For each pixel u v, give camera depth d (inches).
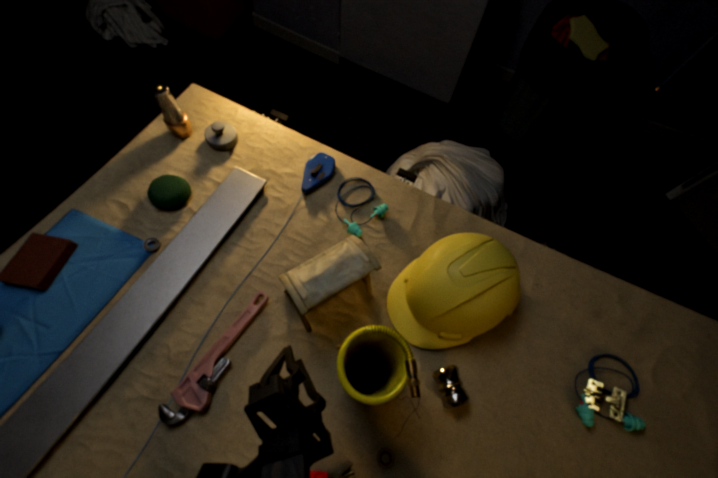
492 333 32.51
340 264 27.26
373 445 28.16
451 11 67.83
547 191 79.73
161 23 87.09
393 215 36.55
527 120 77.45
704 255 76.19
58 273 31.36
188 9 84.80
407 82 84.02
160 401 28.27
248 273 32.83
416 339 31.16
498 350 31.95
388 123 83.91
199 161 37.19
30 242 31.37
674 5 69.64
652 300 35.15
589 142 86.39
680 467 29.71
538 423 29.88
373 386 29.84
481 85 91.33
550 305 34.06
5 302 30.30
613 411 29.82
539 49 66.99
